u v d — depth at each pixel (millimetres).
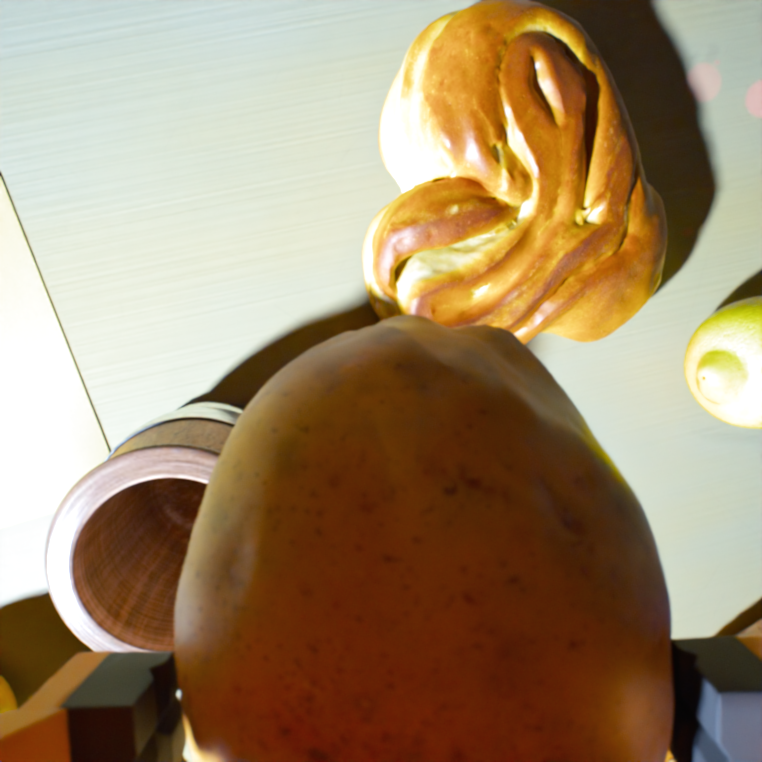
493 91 242
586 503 77
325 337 300
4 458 291
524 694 64
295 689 67
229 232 287
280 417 81
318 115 283
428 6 280
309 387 82
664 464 335
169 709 94
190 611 79
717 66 301
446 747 64
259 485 76
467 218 251
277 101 279
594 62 256
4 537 298
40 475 294
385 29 280
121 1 265
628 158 259
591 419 325
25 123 269
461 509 68
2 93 266
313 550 69
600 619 69
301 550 69
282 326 297
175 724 93
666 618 80
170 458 202
